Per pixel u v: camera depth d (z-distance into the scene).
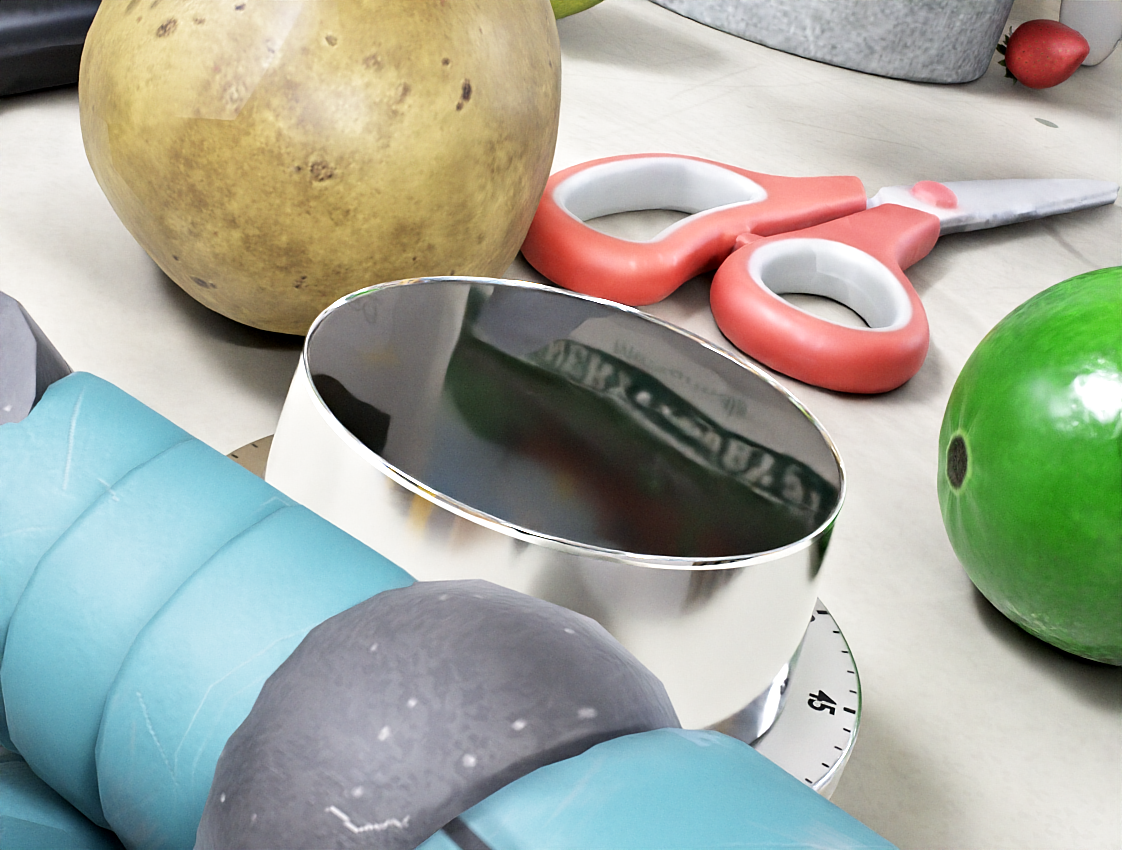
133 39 0.235
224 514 0.068
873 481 0.279
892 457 0.289
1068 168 0.486
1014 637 0.247
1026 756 0.221
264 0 0.224
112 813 0.066
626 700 0.062
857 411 0.301
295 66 0.221
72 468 0.070
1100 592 0.221
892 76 0.519
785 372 0.304
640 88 0.439
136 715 0.064
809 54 0.511
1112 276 0.235
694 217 0.330
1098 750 0.226
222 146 0.222
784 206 0.352
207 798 0.062
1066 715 0.232
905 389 0.315
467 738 0.059
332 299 0.237
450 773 0.058
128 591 0.066
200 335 0.264
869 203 0.387
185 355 0.257
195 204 0.227
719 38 0.507
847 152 0.438
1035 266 0.399
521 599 0.065
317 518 0.068
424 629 0.062
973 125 0.498
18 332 0.075
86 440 0.071
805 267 0.336
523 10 0.247
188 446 0.071
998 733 0.224
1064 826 0.209
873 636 0.238
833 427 0.293
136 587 0.066
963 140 0.480
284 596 0.065
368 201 0.226
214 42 0.224
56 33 0.331
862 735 0.216
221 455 0.071
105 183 0.244
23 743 0.069
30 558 0.068
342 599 0.065
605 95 0.426
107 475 0.070
